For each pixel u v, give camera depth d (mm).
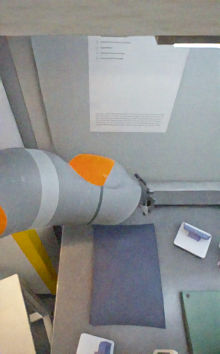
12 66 572
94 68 551
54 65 546
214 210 960
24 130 727
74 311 748
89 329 720
